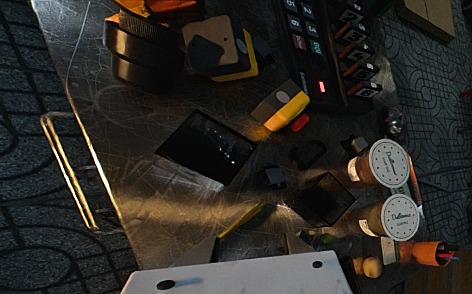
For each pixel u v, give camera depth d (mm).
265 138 456
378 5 654
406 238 503
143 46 300
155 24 311
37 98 759
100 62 320
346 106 542
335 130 563
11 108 726
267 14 471
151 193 346
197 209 381
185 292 123
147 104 349
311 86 500
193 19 359
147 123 348
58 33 298
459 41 2645
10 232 714
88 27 315
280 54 484
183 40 381
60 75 298
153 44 304
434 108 2246
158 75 324
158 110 356
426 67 2196
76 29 308
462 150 2557
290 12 478
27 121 744
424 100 2147
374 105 651
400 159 503
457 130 2510
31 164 745
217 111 406
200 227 382
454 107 2494
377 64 667
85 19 313
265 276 146
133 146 337
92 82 314
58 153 349
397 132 667
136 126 340
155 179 350
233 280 138
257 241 437
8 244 710
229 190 412
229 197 411
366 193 615
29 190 740
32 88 754
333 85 541
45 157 763
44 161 761
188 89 382
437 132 2258
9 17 733
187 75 382
